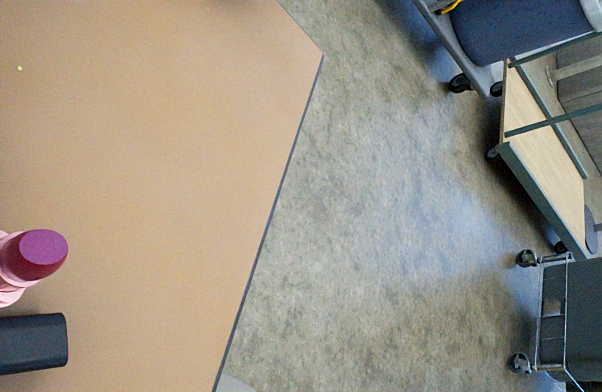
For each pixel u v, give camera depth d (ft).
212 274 0.831
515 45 6.261
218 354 0.808
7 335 0.545
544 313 6.788
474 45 6.418
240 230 0.891
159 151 0.806
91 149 0.726
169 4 0.878
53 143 0.688
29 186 0.654
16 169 0.646
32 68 0.686
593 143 11.606
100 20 0.776
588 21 5.733
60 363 0.583
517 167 7.248
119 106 0.771
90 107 0.737
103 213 0.720
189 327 0.781
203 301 0.808
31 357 0.558
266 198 0.949
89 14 0.764
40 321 0.575
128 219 0.746
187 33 0.894
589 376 6.416
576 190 9.140
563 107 11.045
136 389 0.701
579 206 9.081
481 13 6.188
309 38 1.138
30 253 0.419
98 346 0.676
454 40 6.400
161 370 0.733
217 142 0.894
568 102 10.908
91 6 0.769
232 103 0.937
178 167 0.826
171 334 0.757
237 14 0.992
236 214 0.892
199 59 0.902
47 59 0.704
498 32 6.183
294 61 1.086
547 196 7.657
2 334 0.542
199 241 0.826
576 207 8.936
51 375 0.626
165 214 0.792
